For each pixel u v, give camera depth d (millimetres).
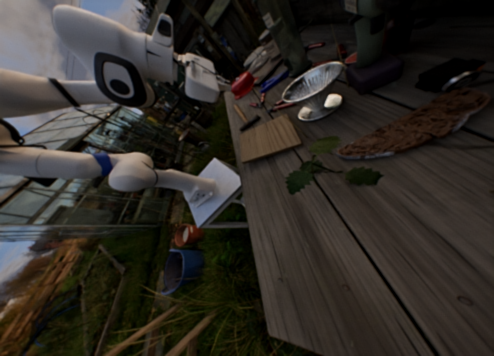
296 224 253
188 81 276
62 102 308
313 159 187
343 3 202
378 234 180
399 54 274
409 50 265
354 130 263
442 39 236
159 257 2000
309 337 178
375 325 151
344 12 415
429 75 201
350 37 391
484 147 157
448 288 134
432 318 132
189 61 314
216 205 581
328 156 273
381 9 155
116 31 226
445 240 147
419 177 180
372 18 194
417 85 224
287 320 200
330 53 417
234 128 616
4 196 1438
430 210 162
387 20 333
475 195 147
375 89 273
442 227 151
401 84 246
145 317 1579
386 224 180
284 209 282
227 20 1530
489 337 113
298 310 197
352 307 167
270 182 339
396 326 142
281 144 348
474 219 141
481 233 135
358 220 200
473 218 142
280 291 222
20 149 329
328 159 270
